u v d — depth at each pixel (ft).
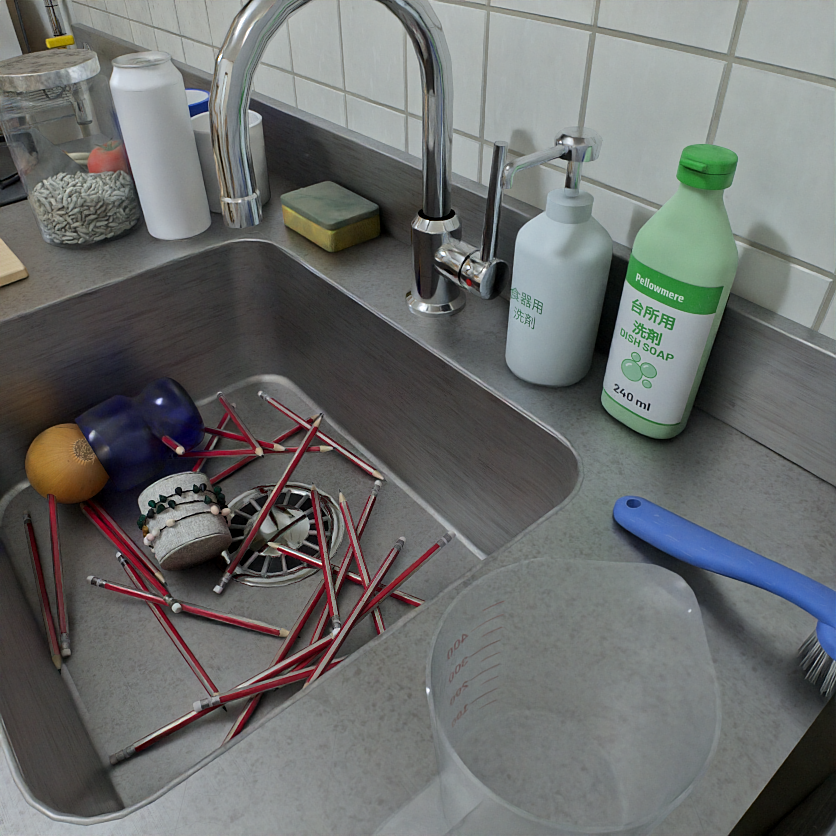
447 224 1.732
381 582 1.861
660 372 1.375
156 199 2.130
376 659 1.098
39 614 1.778
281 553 1.926
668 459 1.444
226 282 2.309
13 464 2.102
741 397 1.464
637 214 1.540
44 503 2.087
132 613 1.786
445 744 0.674
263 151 2.362
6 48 4.252
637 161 1.479
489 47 1.659
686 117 1.345
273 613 1.787
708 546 1.167
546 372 1.600
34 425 2.092
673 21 1.276
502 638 1.125
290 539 1.964
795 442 1.404
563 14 1.457
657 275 1.274
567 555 1.254
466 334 1.811
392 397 2.003
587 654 1.100
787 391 1.369
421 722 1.017
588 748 0.977
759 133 1.245
